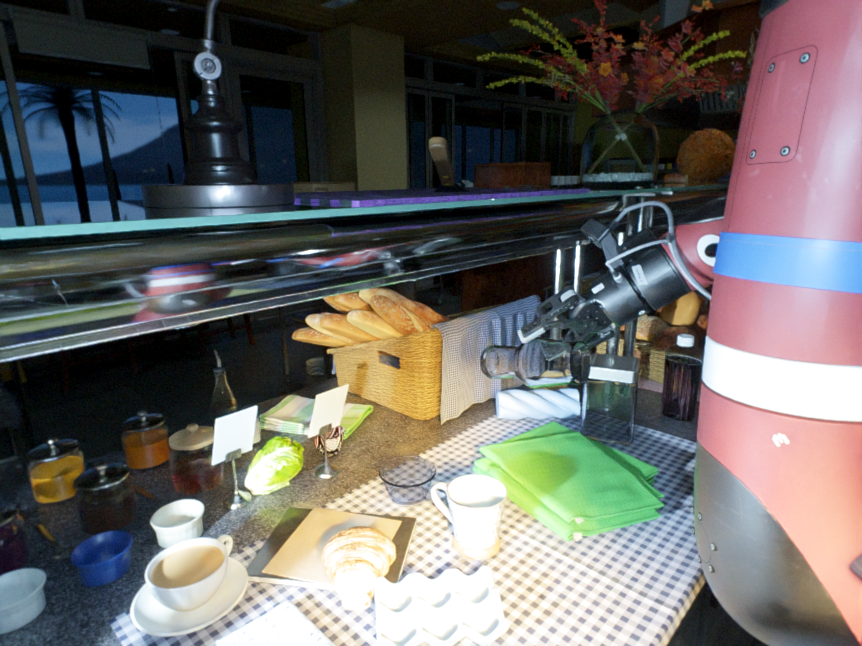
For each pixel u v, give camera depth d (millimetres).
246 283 571
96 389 3861
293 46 6165
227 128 643
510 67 7661
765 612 336
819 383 298
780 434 312
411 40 6020
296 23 5324
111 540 845
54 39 4053
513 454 1039
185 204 600
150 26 5417
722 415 340
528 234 946
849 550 306
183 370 4217
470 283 4523
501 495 854
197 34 5714
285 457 1011
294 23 5324
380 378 1360
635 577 792
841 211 281
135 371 4134
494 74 7895
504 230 893
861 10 266
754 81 323
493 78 8418
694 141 2002
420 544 866
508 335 1408
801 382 302
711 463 353
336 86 5649
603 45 1437
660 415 1320
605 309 726
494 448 1057
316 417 1017
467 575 799
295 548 845
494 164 4361
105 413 3463
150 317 507
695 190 1675
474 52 6951
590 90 1439
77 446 1018
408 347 1248
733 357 329
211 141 643
